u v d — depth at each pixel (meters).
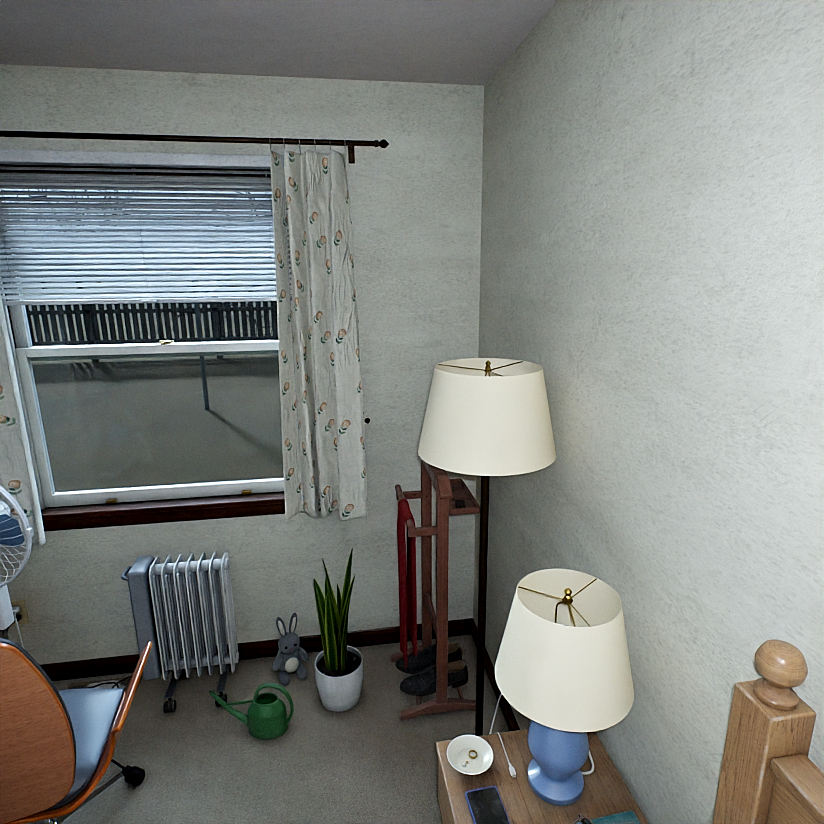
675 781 1.090
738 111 0.844
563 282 1.495
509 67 1.833
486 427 1.406
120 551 2.342
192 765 2.006
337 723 2.187
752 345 0.839
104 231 1.987
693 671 1.017
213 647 2.336
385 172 2.142
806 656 0.767
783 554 0.799
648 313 1.106
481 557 1.679
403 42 1.712
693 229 0.960
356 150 2.106
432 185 2.181
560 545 1.599
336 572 2.527
